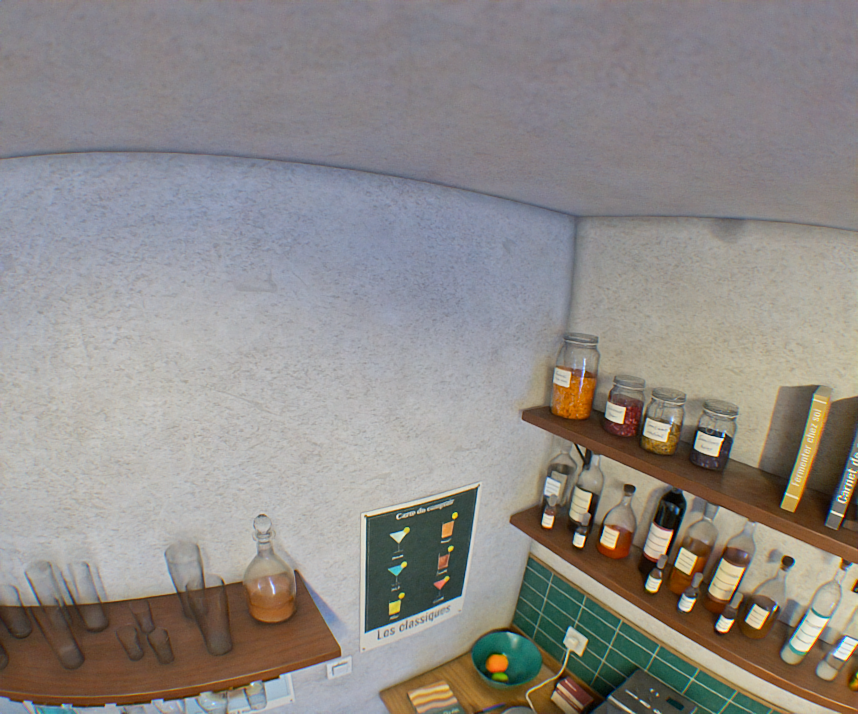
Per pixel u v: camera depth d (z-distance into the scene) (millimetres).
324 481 918
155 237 644
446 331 1004
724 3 152
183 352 711
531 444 1263
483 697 1164
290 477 873
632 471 1059
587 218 1138
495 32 269
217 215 692
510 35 270
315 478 905
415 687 1209
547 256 1132
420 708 1102
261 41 289
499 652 1336
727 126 338
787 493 570
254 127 525
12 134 372
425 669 1281
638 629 993
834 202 424
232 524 823
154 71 315
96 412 644
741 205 642
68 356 601
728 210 709
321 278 820
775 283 706
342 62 338
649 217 968
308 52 315
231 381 769
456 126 510
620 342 1083
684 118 355
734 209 687
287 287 789
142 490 712
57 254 558
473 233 985
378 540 1030
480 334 1060
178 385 718
